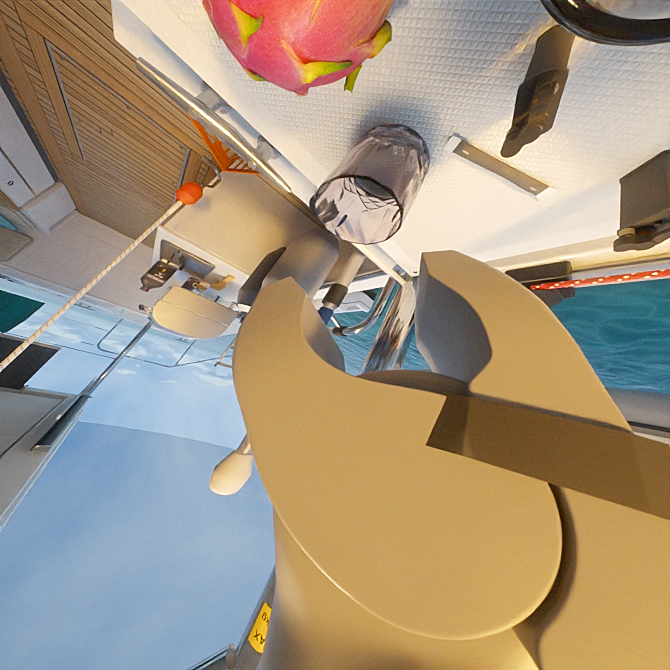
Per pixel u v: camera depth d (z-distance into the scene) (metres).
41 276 2.137
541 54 0.122
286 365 0.063
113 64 0.884
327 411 0.052
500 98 0.167
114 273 2.440
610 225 0.230
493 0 0.131
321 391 0.056
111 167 1.472
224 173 1.093
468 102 0.174
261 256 1.204
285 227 1.288
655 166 0.168
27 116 1.267
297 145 0.246
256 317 0.084
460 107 0.178
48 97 1.111
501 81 0.159
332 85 0.188
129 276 2.514
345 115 0.206
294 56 0.130
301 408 0.054
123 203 1.858
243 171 0.936
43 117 1.240
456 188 0.239
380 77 0.175
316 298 1.181
